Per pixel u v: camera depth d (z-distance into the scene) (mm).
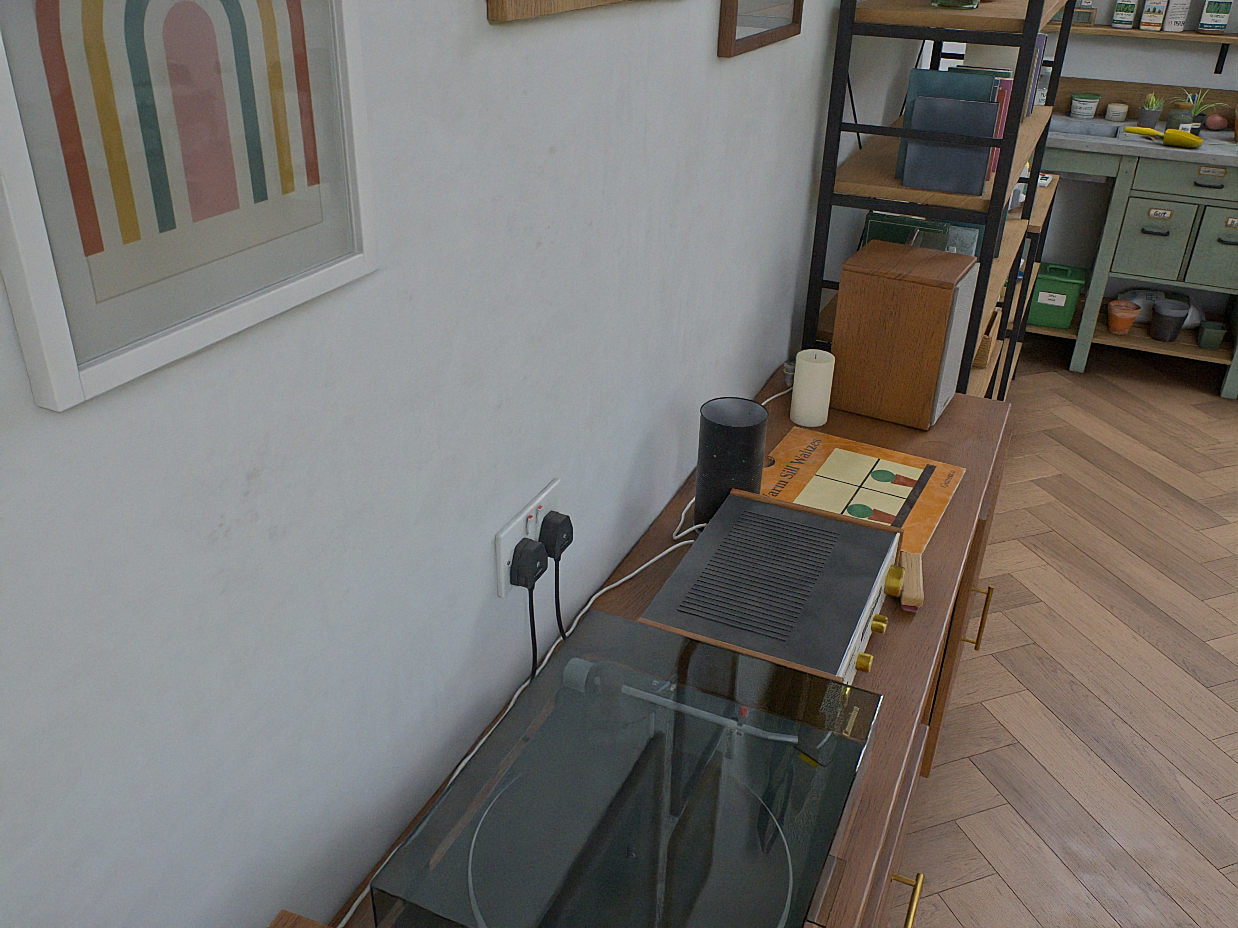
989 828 2148
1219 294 4426
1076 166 3918
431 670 1101
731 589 1332
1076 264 4611
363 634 965
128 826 740
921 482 1770
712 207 1605
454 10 884
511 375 1121
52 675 650
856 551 1417
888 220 2493
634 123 1271
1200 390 4097
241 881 876
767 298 2019
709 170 1556
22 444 595
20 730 637
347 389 862
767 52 1687
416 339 939
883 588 1413
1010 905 1985
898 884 2021
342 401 859
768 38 1606
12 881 656
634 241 1352
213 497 746
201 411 717
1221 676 2586
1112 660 2631
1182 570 2992
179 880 803
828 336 2255
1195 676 2584
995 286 2535
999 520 3210
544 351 1182
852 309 1920
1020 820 2168
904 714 1277
